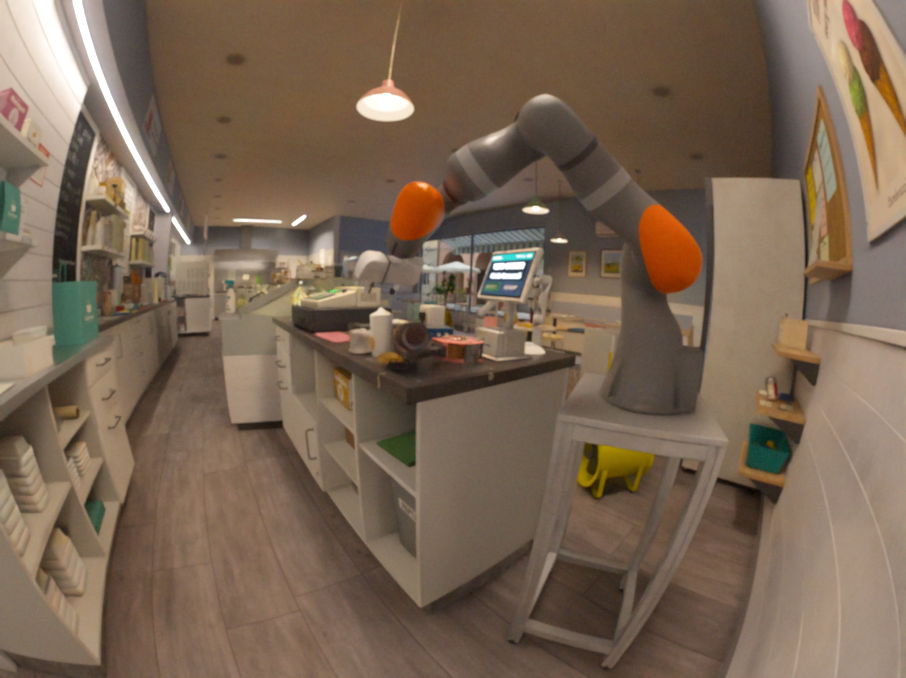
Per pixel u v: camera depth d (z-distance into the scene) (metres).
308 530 1.332
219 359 4.374
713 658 0.522
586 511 1.567
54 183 0.833
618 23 1.437
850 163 0.372
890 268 0.251
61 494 0.486
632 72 1.986
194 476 1.535
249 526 1.262
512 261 1.068
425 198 0.752
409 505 1.047
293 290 2.312
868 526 0.181
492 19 1.661
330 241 9.341
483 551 1.030
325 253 9.730
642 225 0.614
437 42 1.981
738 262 1.497
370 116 1.530
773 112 1.538
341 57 2.106
